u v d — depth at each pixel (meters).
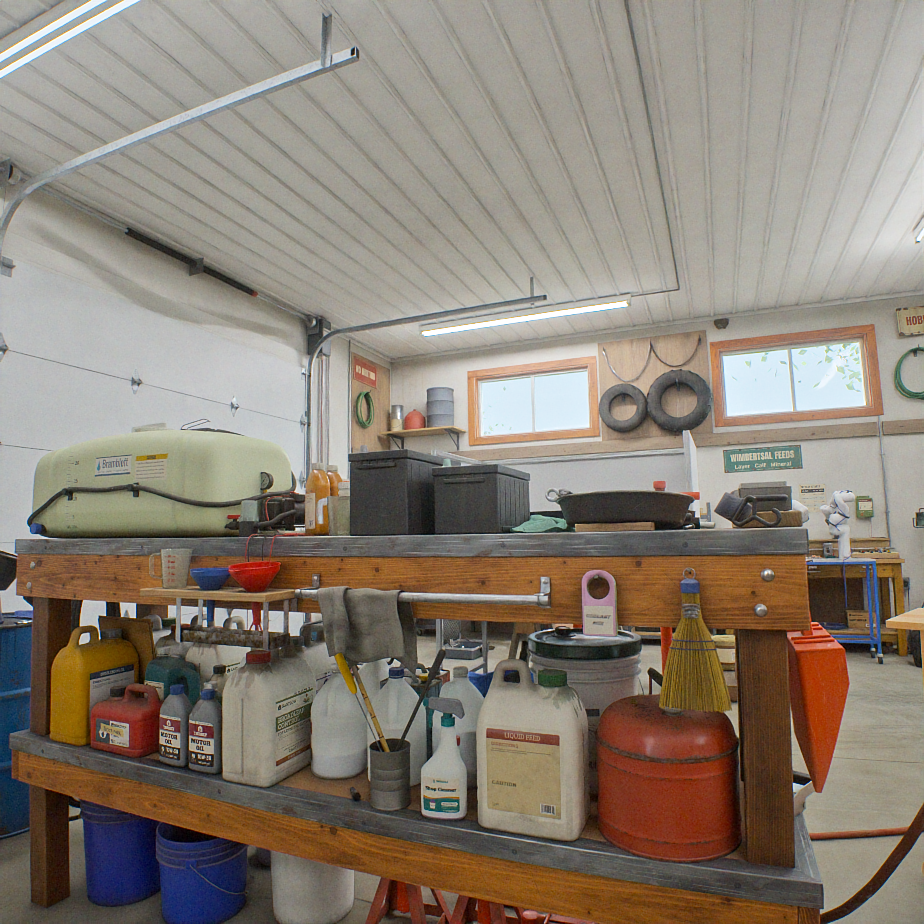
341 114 3.467
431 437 8.173
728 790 1.209
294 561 1.582
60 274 4.108
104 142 3.601
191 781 1.641
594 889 1.223
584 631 1.245
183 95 3.248
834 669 1.195
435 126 3.598
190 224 4.667
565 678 1.376
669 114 3.501
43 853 1.913
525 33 2.896
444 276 5.791
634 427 7.050
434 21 2.814
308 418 6.600
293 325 6.547
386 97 3.336
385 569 1.478
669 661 1.190
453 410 7.890
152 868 2.007
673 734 1.212
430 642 6.918
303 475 6.467
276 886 1.880
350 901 1.937
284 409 6.238
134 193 4.195
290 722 1.661
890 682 4.547
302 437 6.489
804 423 6.483
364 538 1.503
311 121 3.519
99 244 4.414
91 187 4.089
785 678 1.165
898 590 5.483
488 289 6.125
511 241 5.102
